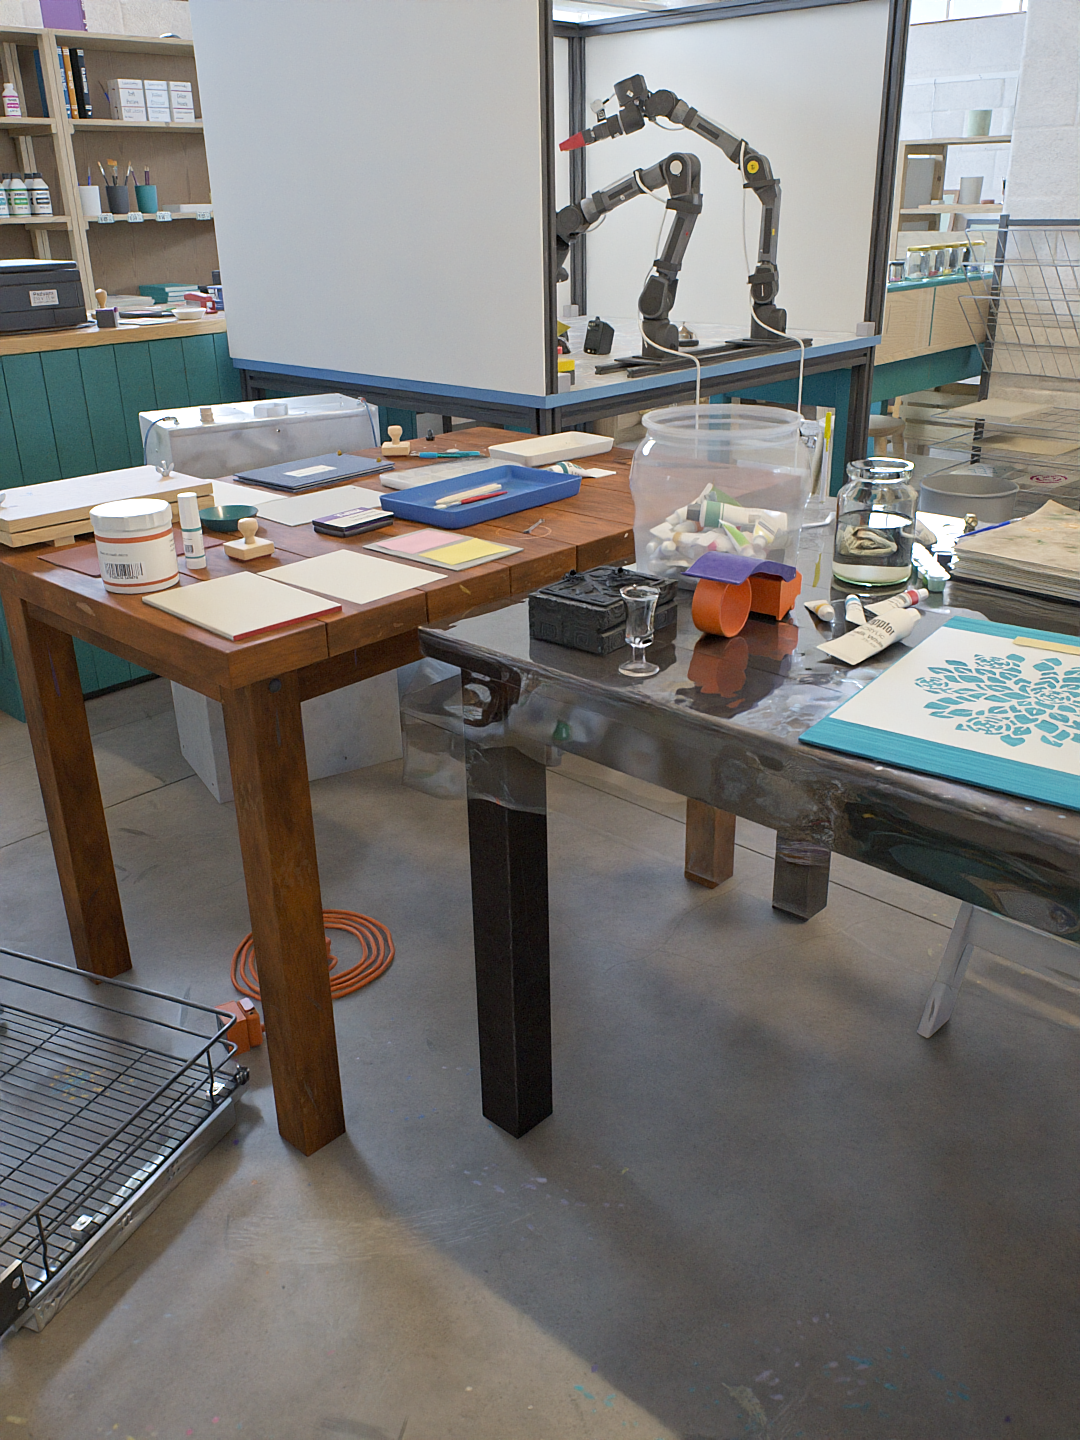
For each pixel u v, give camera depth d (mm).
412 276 2659
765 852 2475
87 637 1716
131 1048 1942
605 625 1362
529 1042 1693
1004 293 4079
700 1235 1572
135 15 4750
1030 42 3797
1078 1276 1501
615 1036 1946
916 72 6506
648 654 1378
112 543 1502
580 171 3927
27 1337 1451
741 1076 1852
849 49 3240
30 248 4673
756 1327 1443
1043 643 1362
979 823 1029
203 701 2640
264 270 3014
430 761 2905
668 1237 1570
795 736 1164
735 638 1421
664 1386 1374
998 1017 1971
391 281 2710
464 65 2381
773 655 1367
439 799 2721
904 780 1073
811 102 3356
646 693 1271
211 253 5220
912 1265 1522
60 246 4753
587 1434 1323
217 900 2347
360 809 2684
